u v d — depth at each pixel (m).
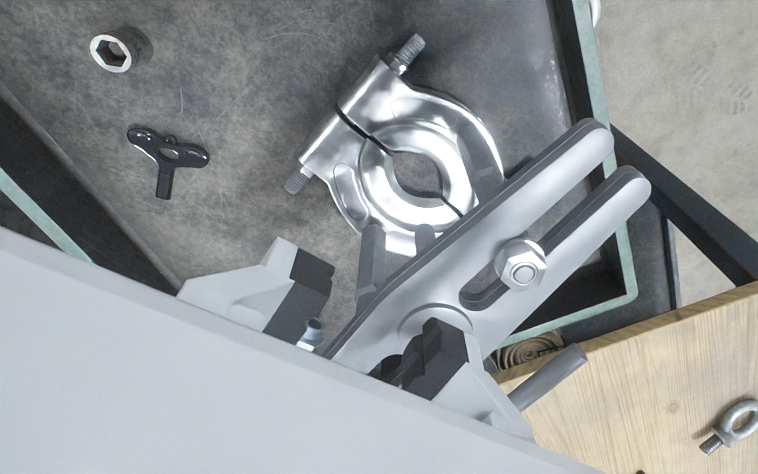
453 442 0.089
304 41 0.382
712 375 0.586
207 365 0.067
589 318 0.981
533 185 0.227
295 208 0.455
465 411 0.130
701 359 0.566
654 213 0.869
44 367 0.054
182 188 0.426
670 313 0.537
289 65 0.389
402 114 0.400
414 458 0.080
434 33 0.395
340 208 0.434
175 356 0.065
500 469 0.093
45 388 0.052
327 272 0.120
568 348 0.181
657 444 0.645
